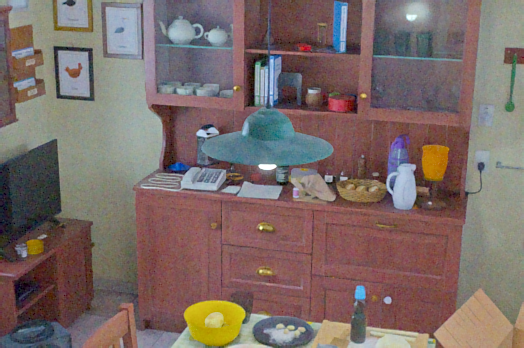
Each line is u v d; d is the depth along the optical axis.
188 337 2.897
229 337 2.795
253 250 4.185
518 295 4.336
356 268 4.055
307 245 4.093
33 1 4.578
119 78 4.637
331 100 4.088
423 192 4.151
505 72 4.045
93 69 4.661
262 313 4.255
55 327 3.932
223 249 4.231
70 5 4.583
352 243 4.025
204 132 4.381
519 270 4.298
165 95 4.255
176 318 4.426
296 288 4.178
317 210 4.027
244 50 4.076
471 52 3.770
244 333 2.930
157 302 4.433
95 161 4.827
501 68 4.045
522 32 3.972
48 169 4.428
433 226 3.886
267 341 2.873
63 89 4.738
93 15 4.575
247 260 4.214
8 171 4.050
